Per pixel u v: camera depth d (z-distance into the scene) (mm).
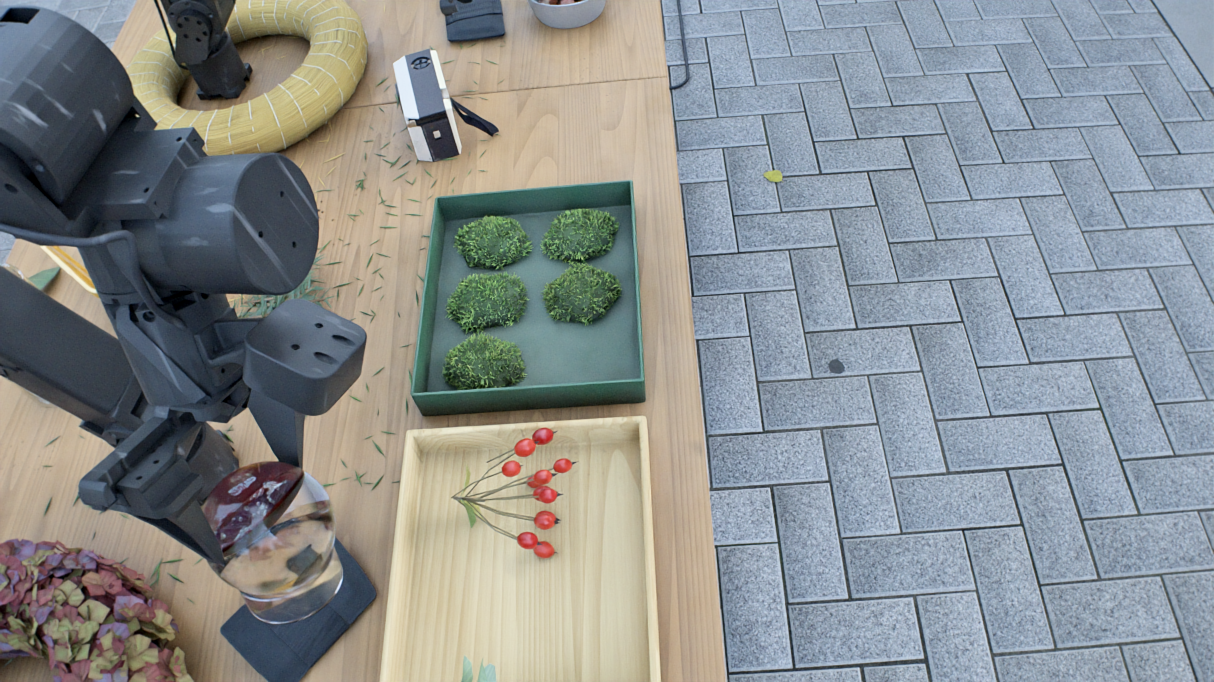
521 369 692
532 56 926
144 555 638
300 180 363
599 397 662
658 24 936
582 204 781
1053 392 1520
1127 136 1861
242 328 389
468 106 889
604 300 710
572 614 578
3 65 290
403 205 817
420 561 609
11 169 294
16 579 560
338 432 683
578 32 942
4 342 482
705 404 1584
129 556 639
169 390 393
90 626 541
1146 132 1858
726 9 2237
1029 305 1630
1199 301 1596
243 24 972
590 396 660
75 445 701
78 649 532
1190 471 1408
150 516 371
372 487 653
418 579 602
